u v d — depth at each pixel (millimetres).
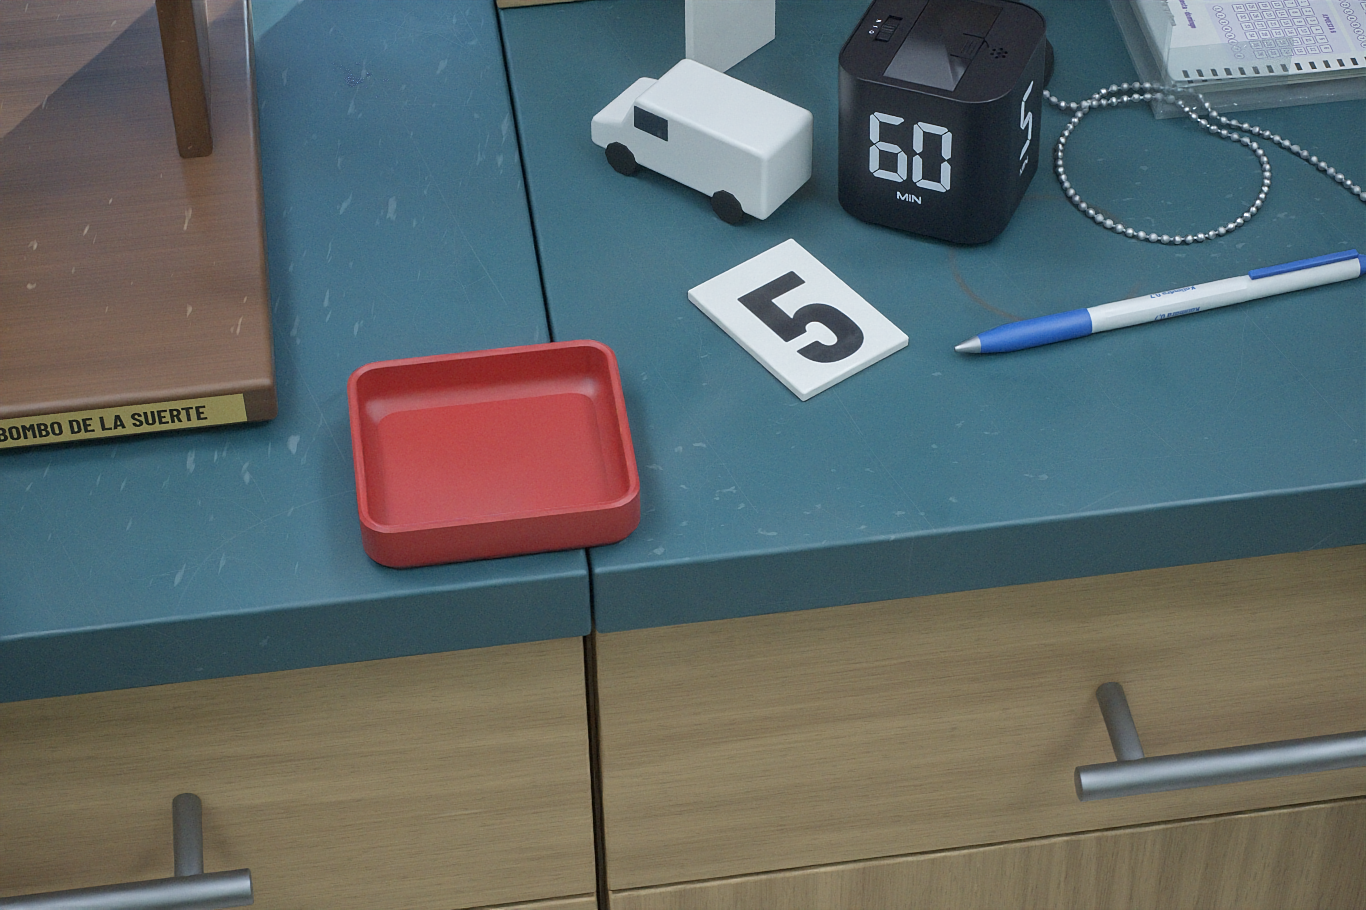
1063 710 995
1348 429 921
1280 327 955
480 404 928
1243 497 902
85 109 1007
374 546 874
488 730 958
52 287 942
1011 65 953
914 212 978
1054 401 932
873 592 907
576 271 978
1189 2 1061
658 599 894
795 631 945
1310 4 1061
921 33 968
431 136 1029
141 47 1032
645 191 1007
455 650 898
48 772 941
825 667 960
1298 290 968
